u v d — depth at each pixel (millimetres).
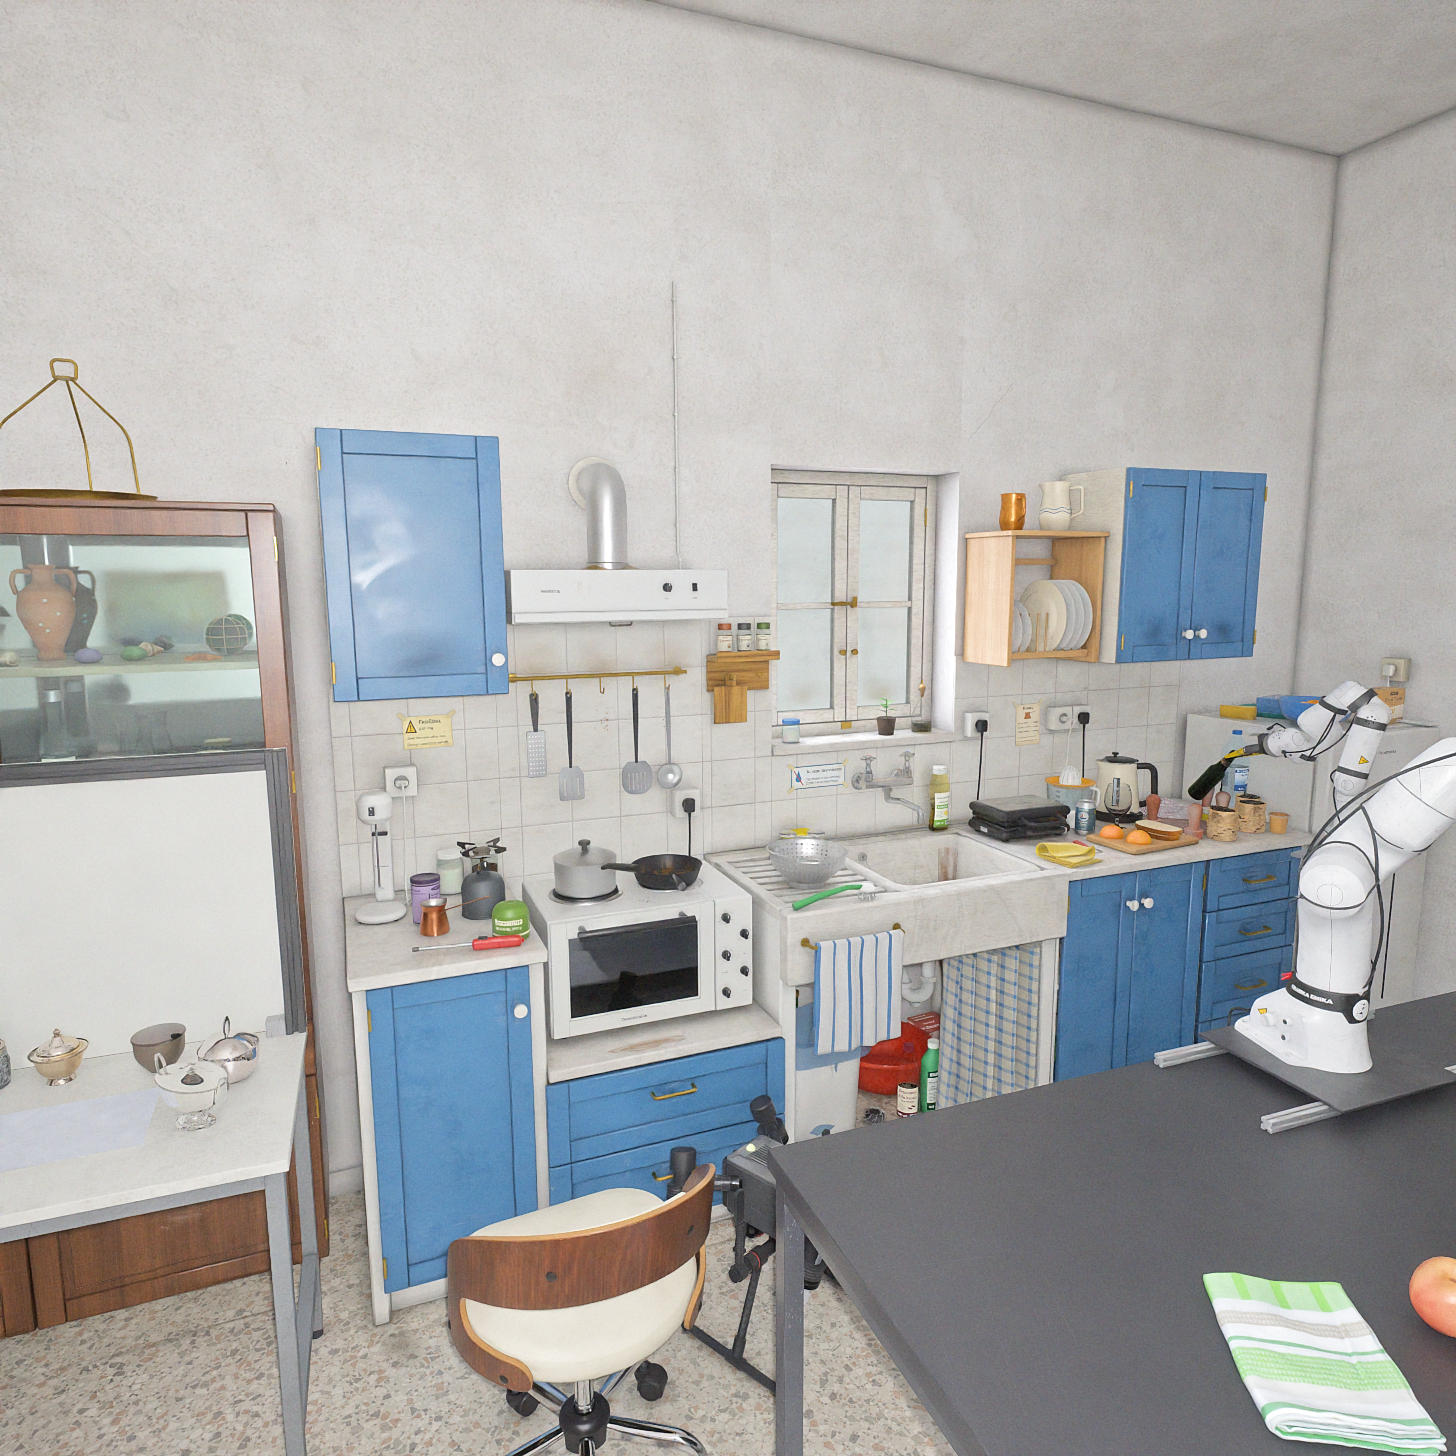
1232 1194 1417
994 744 3491
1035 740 3557
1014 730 3517
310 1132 2355
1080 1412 1051
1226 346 3657
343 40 2434
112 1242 2224
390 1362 2217
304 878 2388
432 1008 2251
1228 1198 1408
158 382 2384
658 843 3046
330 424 2540
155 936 2085
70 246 2282
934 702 3512
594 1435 1861
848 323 3059
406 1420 2065
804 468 3157
